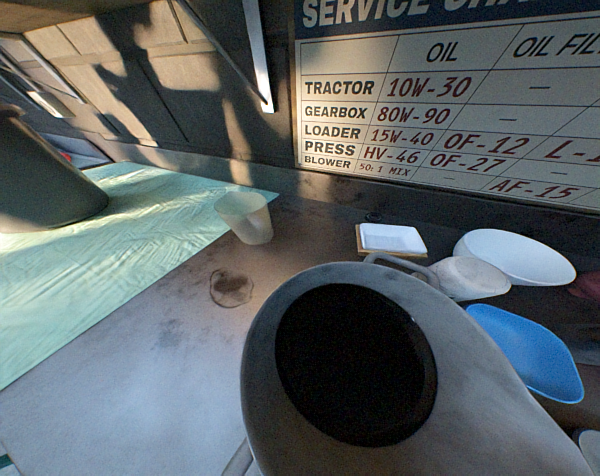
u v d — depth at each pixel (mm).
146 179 569
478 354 143
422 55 191
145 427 153
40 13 285
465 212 325
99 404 164
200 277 274
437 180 301
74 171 359
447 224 364
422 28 176
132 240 340
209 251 318
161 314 229
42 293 251
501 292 171
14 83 578
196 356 193
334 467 112
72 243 333
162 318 225
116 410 161
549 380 160
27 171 287
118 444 145
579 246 297
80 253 313
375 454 126
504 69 178
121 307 236
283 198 472
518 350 190
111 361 190
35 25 338
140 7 262
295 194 477
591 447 127
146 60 330
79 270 283
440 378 161
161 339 206
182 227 371
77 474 134
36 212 318
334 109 270
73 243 333
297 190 459
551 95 181
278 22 219
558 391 149
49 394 169
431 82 206
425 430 136
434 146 260
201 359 191
